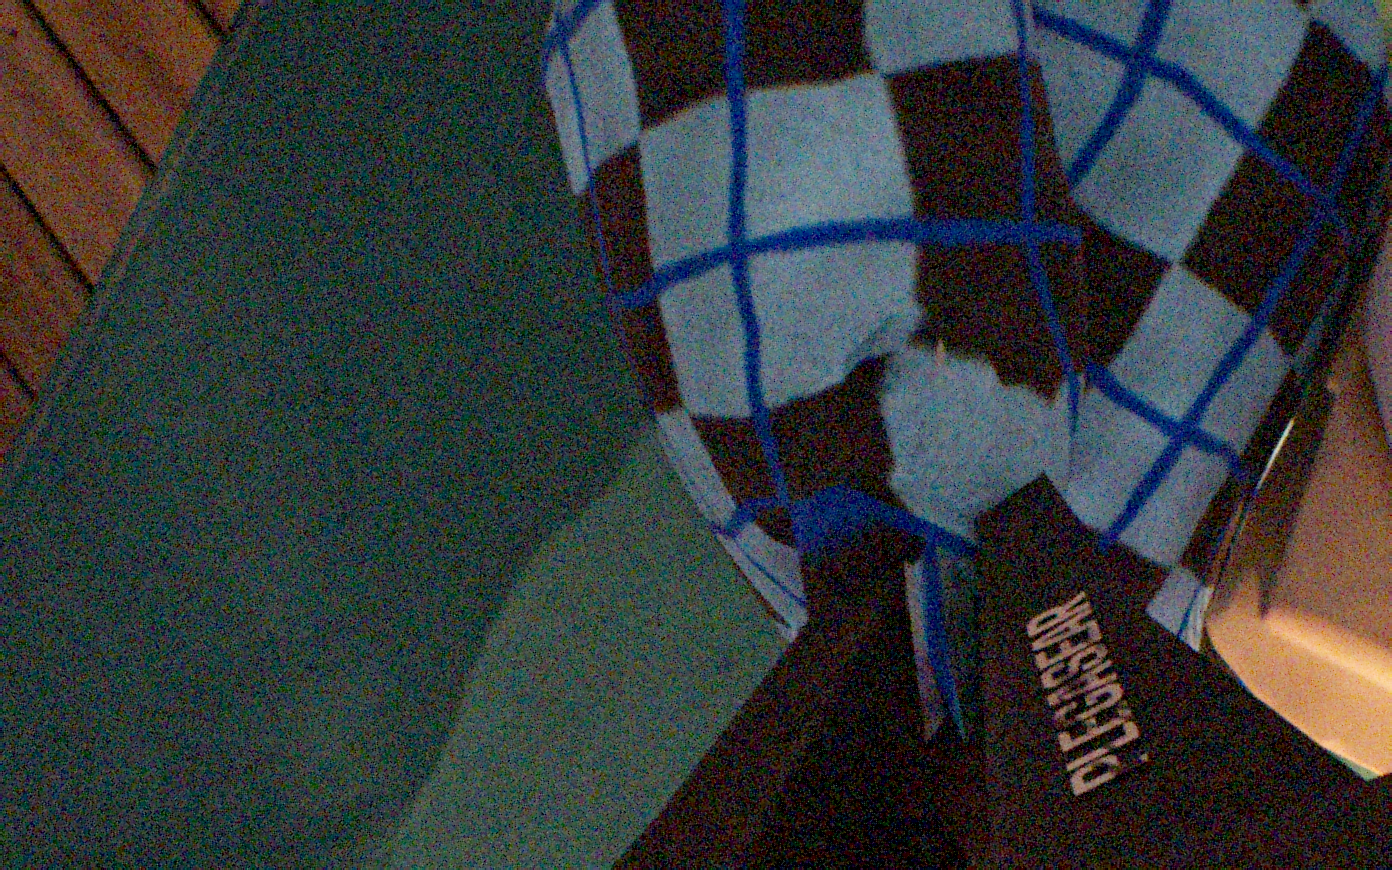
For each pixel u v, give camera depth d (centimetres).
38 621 28.1
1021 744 7.8
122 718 27.7
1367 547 13.9
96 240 146.4
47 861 29.7
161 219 24.3
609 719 22.7
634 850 9.1
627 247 11.8
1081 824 6.9
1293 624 15.1
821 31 10.3
